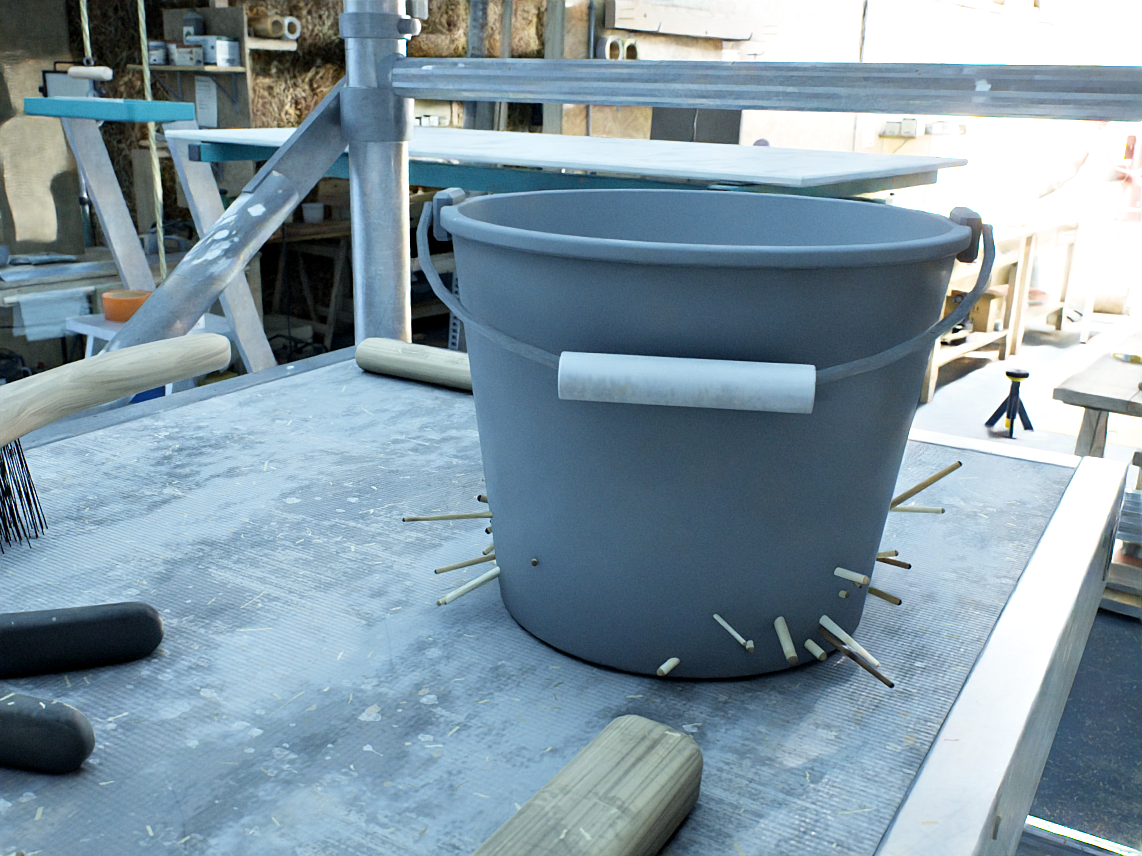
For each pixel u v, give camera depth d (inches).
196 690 15.78
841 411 14.89
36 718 13.58
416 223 265.89
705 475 14.85
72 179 225.53
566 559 16.14
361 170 36.94
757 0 193.54
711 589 15.58
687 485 14.93
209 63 181.75
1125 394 124.82
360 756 14.33
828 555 15.97
